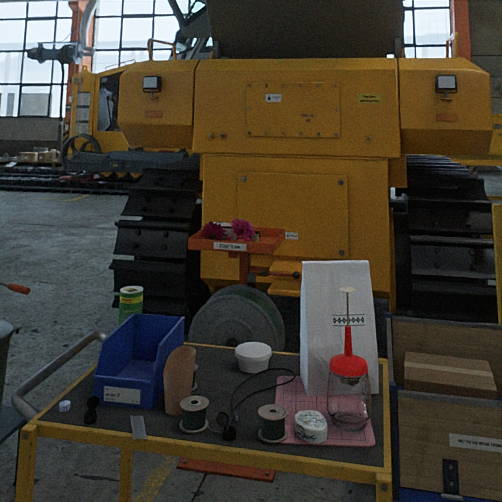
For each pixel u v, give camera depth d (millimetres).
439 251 3254
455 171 4260
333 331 1406
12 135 18699
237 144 3515
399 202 5588
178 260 3736
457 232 3299
